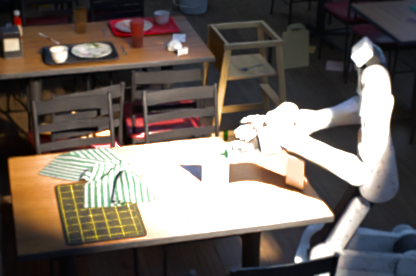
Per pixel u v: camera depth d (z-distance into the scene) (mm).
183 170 3511
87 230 3084
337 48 6999
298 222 3171
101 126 4190
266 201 3286
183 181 3426
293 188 3379
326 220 3198
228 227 3114
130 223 3129
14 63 4608
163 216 3181
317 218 3184
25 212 3201
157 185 3395
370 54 3130
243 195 3327
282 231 4459
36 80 4895
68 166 3532
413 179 4980
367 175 3068
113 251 4281
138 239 3038
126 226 3111
